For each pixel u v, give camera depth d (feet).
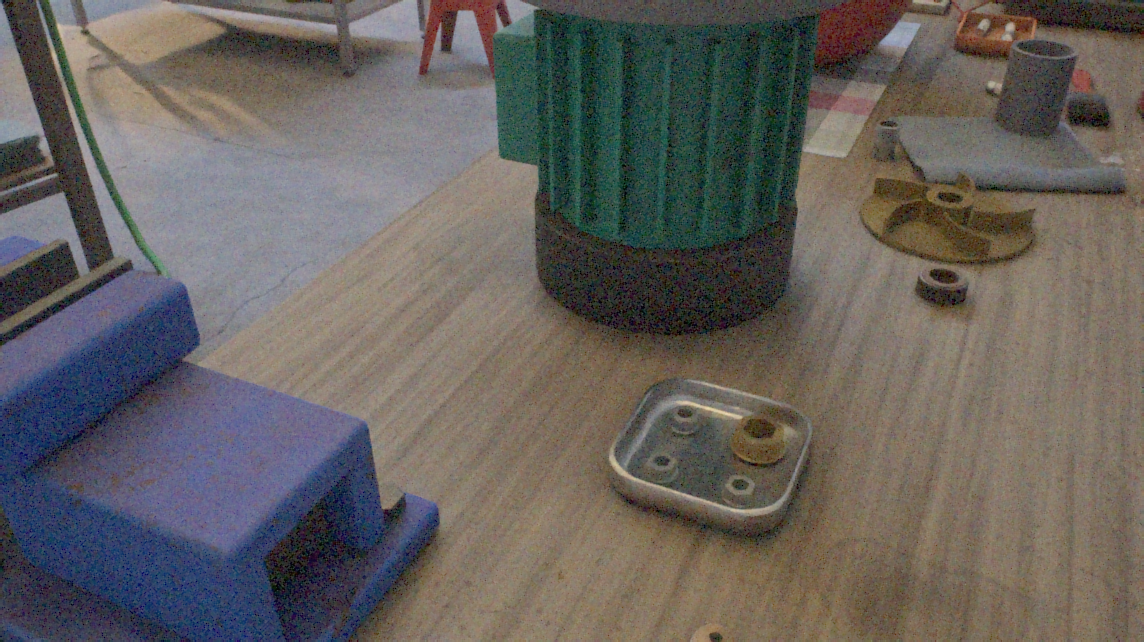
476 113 10.518
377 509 1.264
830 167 2.444
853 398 1.634
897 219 2.150
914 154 2.471
